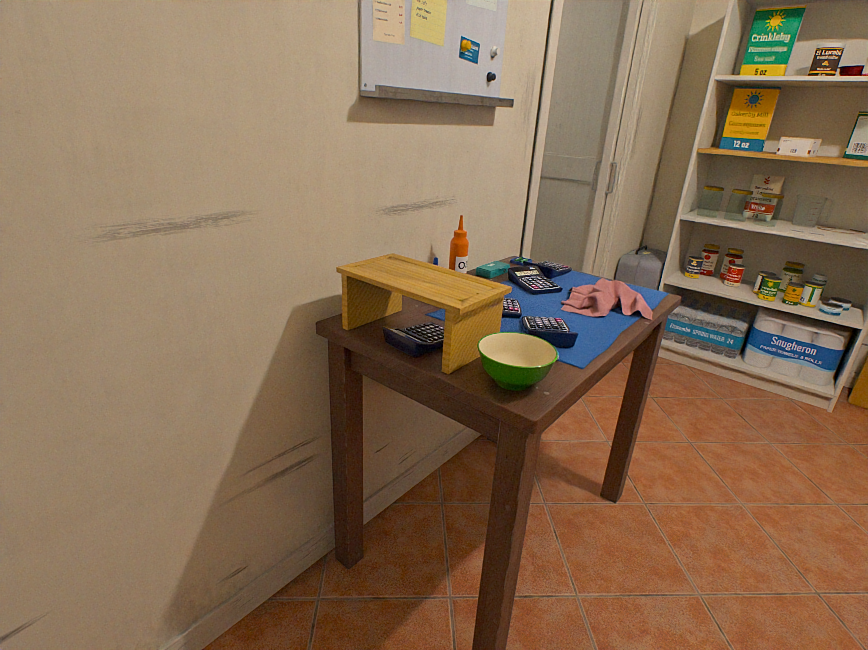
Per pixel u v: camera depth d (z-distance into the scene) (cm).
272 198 101.1
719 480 188.9
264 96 93.6
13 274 72.1
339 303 124.1
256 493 121.1
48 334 77.6
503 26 141.3
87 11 70.0
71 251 76.8
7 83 65.8
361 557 146.6
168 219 86.6
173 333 93.2
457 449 194.4
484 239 167.6
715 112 251.3
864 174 236.4
